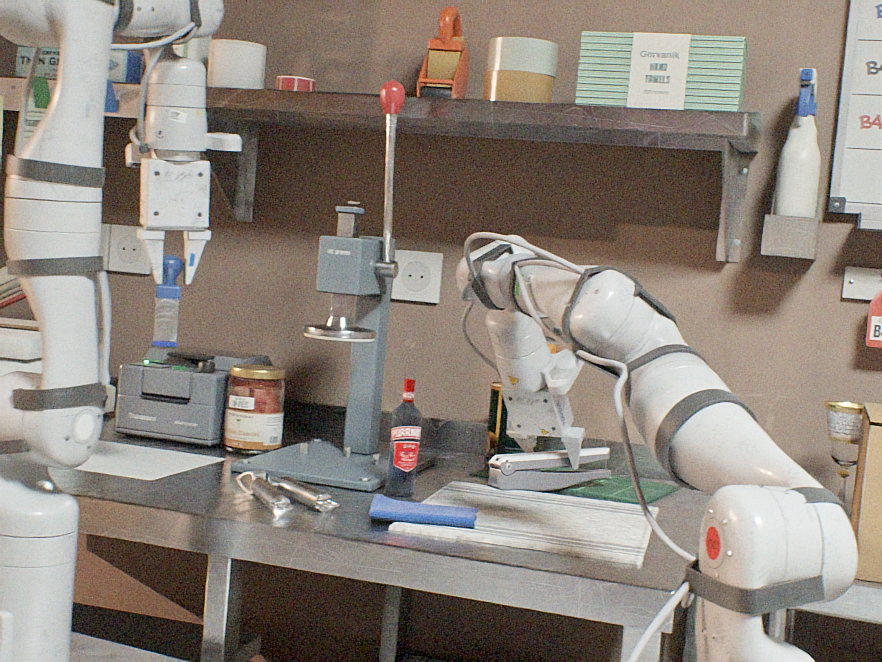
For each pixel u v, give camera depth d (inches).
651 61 72.19
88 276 50.77
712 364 79.67
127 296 92.23
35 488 52.26
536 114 72.49
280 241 88.39
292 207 88.02
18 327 70.37
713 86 71.42
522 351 67.03
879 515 62.07
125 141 91.83
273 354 88.85
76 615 74.65
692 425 44.74
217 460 72.86
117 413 78.15
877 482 62.03
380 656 84.13
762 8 78.02
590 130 81.44
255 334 89.22
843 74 75.95
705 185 79.42
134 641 70.92
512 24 82.82
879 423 62.32
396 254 85.44
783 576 38.26
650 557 58.20
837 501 39.54
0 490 51.23
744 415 44.47
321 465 71.59
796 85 77.56
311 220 87.62
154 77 61.60
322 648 88.49
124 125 91.80
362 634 87.54
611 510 67.44
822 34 77.01
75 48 48.79
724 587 38.61
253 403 75.28
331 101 76.28
